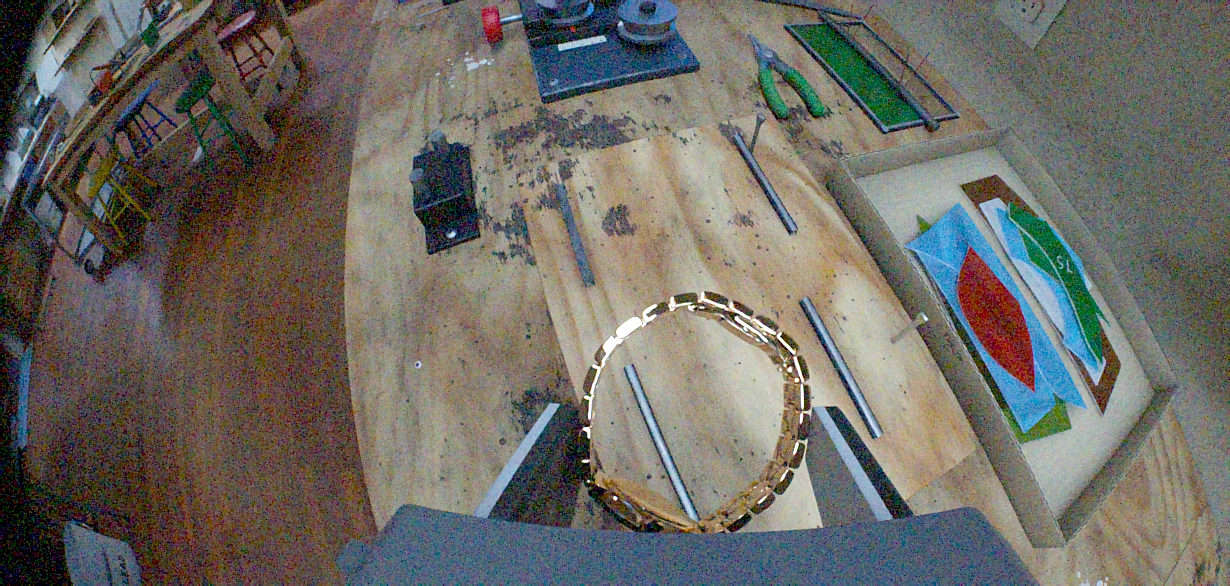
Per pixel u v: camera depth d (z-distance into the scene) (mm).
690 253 297
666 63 401
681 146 341
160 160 962
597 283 275
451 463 222
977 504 264
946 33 479
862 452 97
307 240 1106
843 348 283
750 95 414
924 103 466
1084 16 312
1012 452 257
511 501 71
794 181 343
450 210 281
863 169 370
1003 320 318
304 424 858
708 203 319
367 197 292
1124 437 304
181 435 652
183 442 646
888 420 265
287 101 1369
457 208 284
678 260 293
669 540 54
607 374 250
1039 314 348
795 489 237
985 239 359
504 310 274
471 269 283
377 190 297
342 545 746
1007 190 412
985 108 474
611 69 385
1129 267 364
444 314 264
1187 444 315
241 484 697
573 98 376
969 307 319
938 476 252
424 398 236
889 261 326
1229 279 257
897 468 251
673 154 336
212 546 550
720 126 359
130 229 818
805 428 120
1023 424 285
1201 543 261
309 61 1516
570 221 285
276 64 1232
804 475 241
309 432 853
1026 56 394
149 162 854
